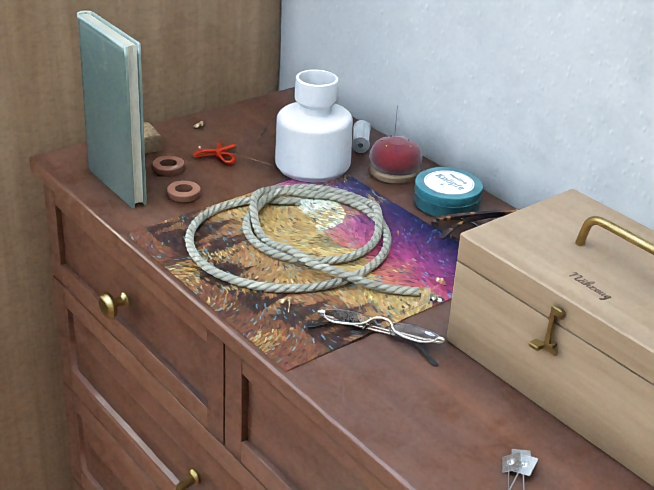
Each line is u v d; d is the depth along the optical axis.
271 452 1.148
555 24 1.225
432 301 1.164
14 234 1.515
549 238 1.039
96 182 1.359
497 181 1.376
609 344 0.925
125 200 1.317
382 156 1.383
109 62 1.243
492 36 1.309
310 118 1.360
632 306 0.944
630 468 0.947
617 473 0.946
